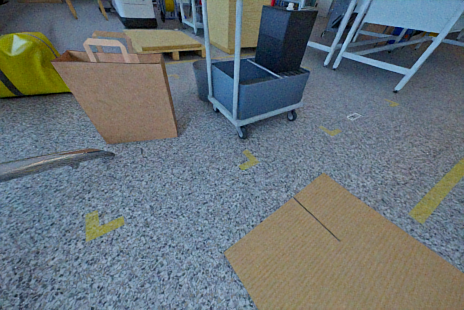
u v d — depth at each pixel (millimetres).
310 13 839
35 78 1166
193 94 1437
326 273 584
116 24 3003
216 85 1035
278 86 943
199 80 1230
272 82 898
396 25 1626
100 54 775
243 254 602
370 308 533
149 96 826
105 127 883
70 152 709
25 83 1147
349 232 690
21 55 1069
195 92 1465
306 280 566
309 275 576
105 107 814
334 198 796
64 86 1255
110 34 741
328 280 571
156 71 756
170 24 3432
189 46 1997
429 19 1469
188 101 1349
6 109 1104
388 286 576
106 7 3558
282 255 611
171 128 985
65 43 2068
